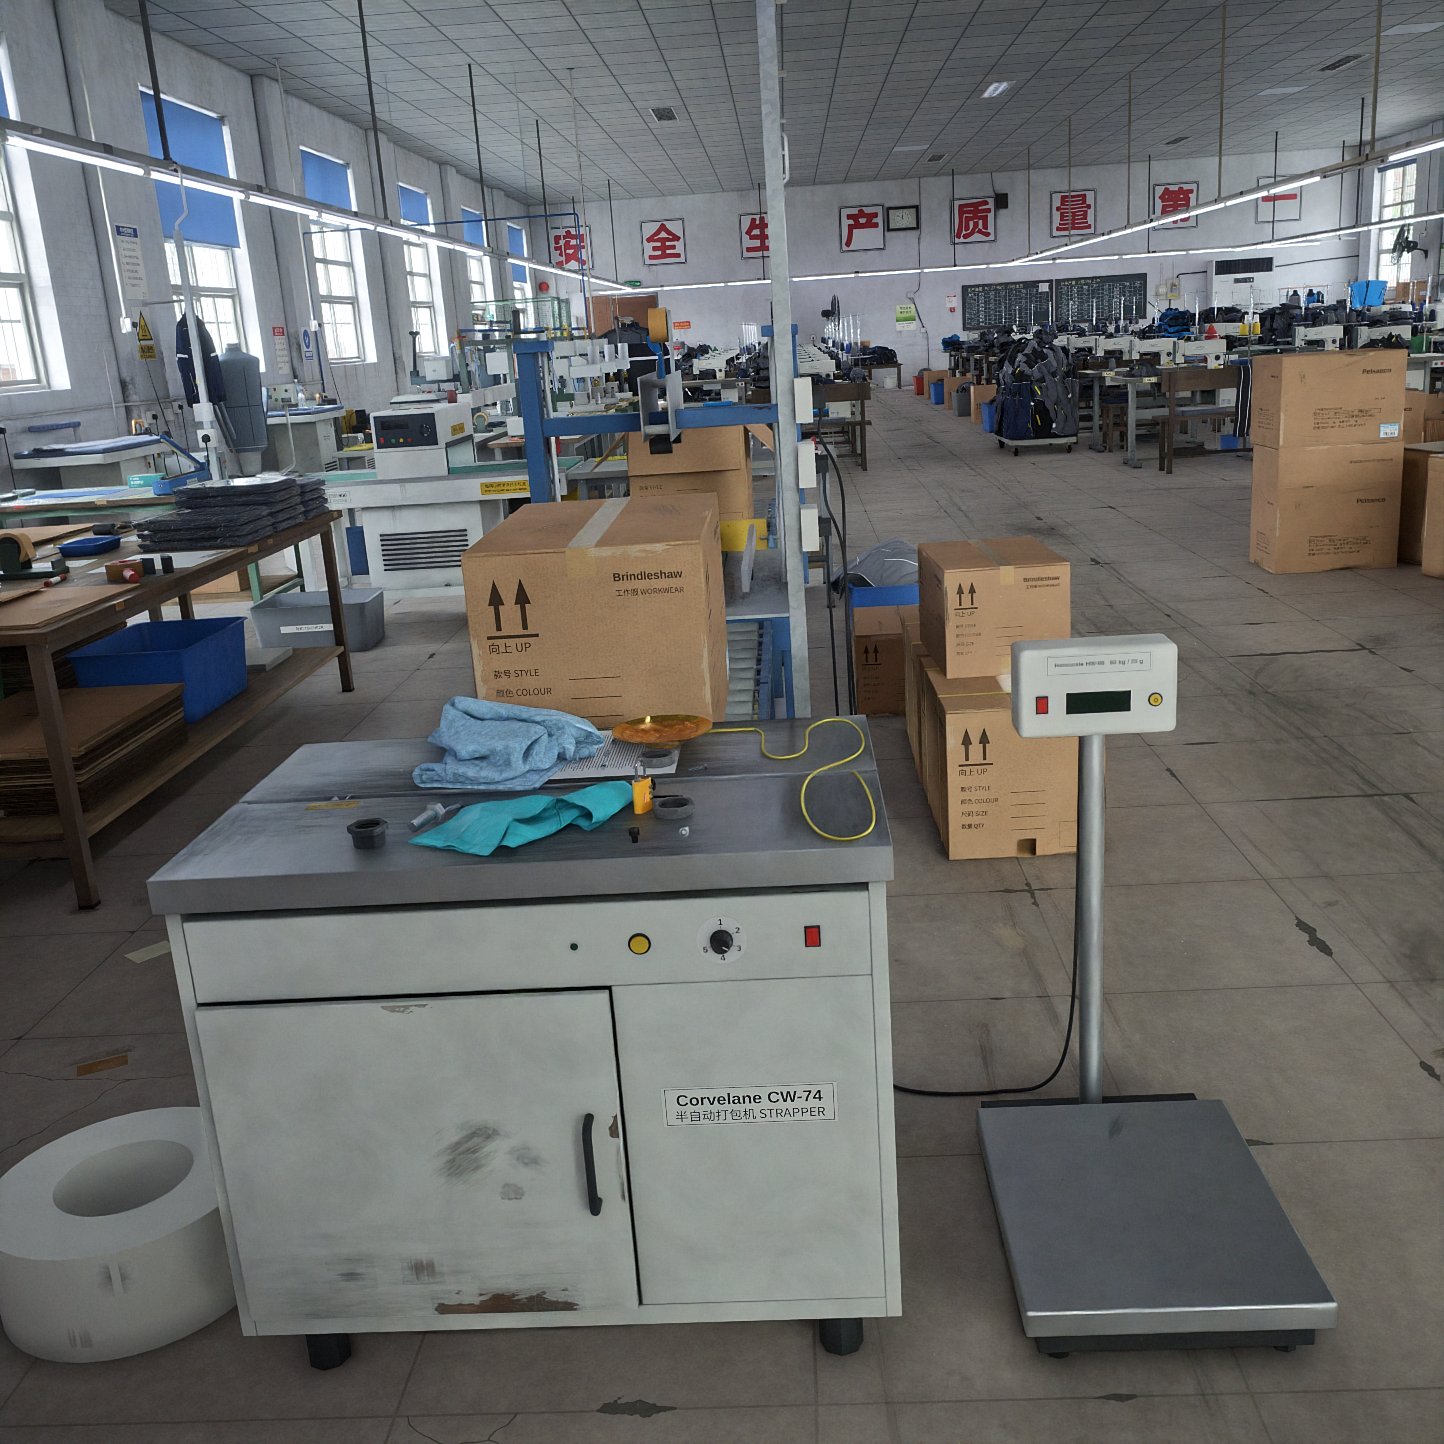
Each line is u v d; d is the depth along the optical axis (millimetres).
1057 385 13329
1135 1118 2245
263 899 1696
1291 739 4422
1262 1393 1799
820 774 1942
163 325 11454
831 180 27462
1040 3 12828
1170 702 2127
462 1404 1872
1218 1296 1833
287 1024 1734
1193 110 20814
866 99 17710
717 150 21729
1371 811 3770
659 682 2367
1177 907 3255
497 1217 1798
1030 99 18640
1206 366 13130
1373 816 3733
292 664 5528
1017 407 13442
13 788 3819
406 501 6913
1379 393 6799
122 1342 1999
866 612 5280
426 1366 1947
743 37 13443
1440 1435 1715
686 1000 1723
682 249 28443
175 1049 2900
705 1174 1788
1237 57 16447
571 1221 1795
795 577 2942
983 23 13544
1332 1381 1811
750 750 2057
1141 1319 1823
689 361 20796
